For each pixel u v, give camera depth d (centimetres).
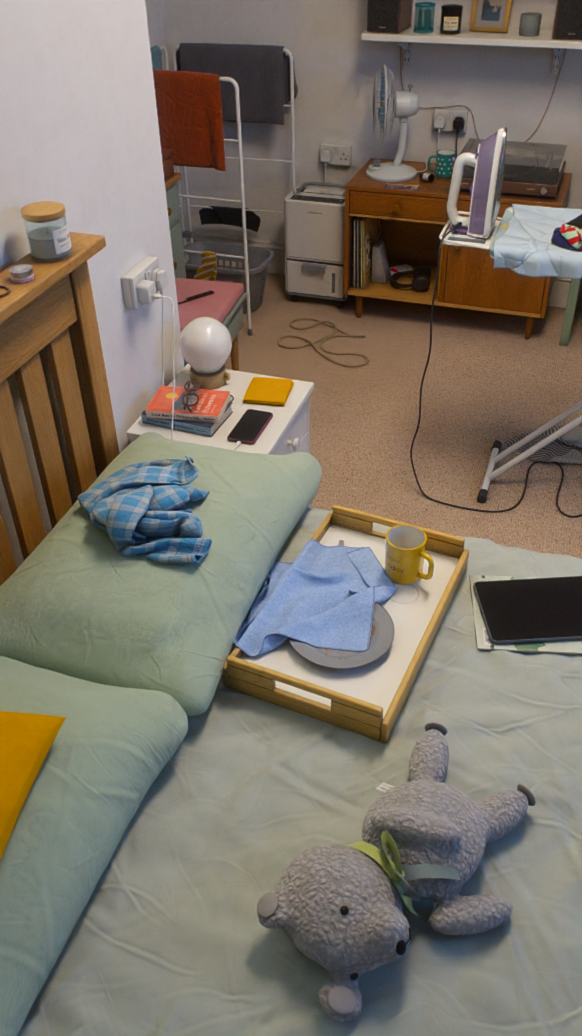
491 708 156.5
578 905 128.1
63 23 177.7
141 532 167.8
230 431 229.6
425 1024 115.3
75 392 196.4
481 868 132.7
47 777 128.9
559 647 167.2
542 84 366.1
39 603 161.9
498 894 129.3
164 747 142.0
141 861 134.4
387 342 392.1
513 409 344.7
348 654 162.7
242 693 160.9
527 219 262.1
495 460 311.5
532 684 161.2
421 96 384.0
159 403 231.4
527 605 175.1
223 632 161.6
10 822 117.4
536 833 137.2
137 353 233.8
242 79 389.2
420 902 128.6
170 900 129.3
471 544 192.6
